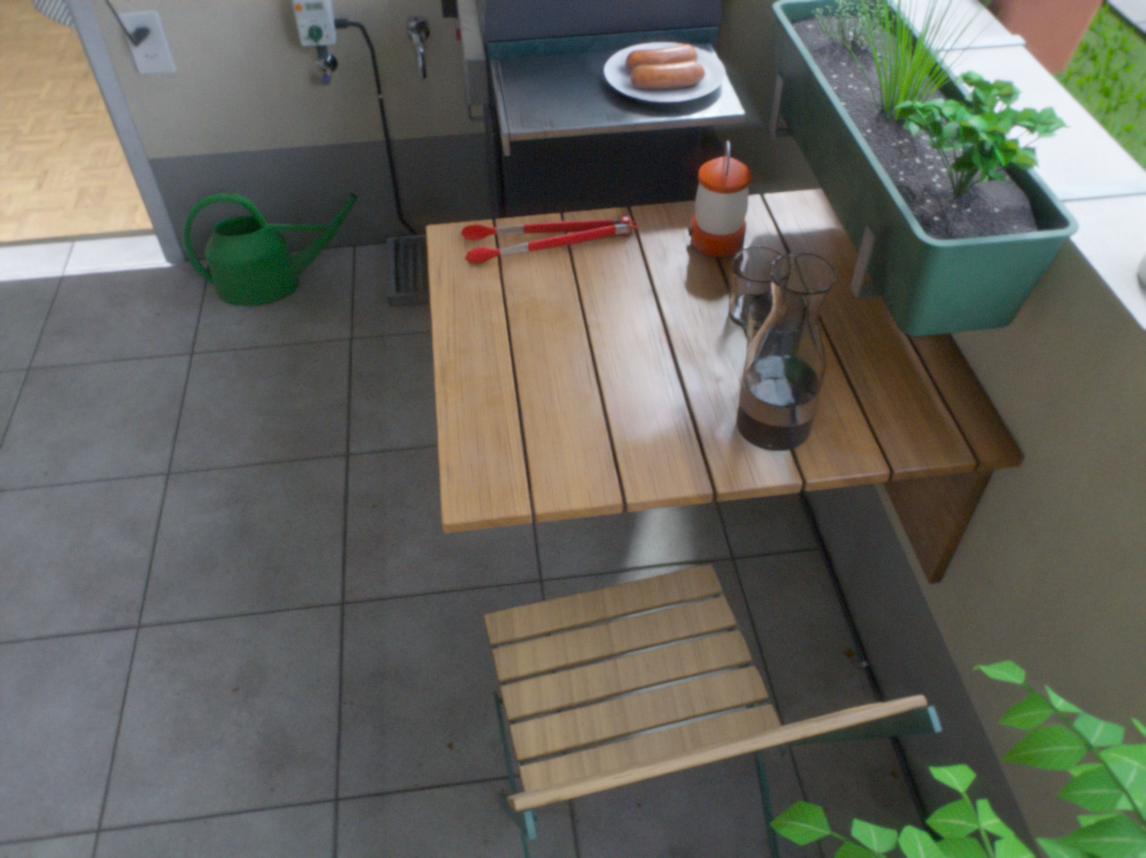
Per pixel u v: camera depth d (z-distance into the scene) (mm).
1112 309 1030
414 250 2722
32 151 3126
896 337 1381
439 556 2023
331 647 1879
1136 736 1064
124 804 1675
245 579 1989
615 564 2003
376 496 2134
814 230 1558
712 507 2102
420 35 2280
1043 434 1182
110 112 2384
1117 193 1139
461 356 1373
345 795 1683
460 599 1951
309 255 2562
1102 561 1092
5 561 2027
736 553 2018
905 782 1684
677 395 1311
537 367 1354
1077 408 1109
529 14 1650
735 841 1620
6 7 3865
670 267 1501
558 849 1615
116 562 2022
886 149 1194
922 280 1078
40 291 2639
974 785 1460
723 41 2387
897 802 1661
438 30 2348
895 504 1592
